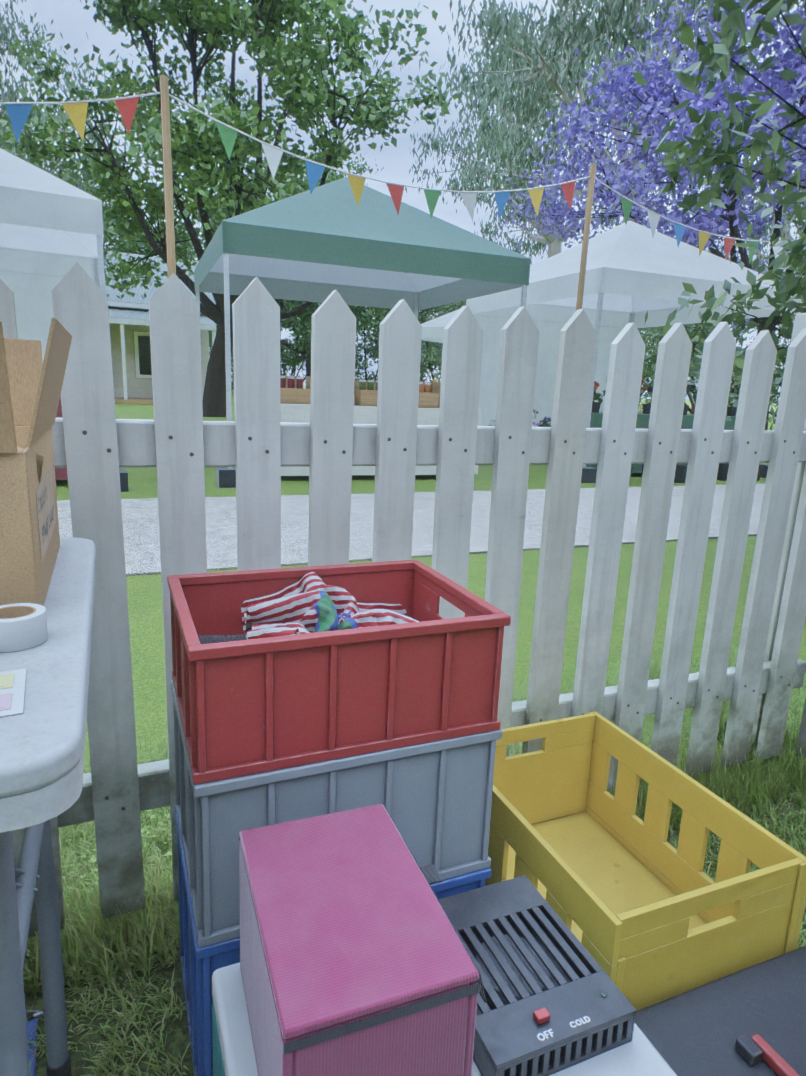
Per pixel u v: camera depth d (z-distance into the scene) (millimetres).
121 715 1082
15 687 477
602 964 881
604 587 1412
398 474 1176
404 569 1125
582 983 711
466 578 1276
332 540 1155
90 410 970
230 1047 668
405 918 609
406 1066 550
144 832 1404
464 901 814
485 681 895
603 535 1381
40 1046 972
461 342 1168
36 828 777
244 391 1046
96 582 1024
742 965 982
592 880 1249
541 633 1374
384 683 836
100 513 1005
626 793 1328
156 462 1026
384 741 848
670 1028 832
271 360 1051
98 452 986
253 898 629
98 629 1040
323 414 1102
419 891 642
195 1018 928
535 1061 641
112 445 991
